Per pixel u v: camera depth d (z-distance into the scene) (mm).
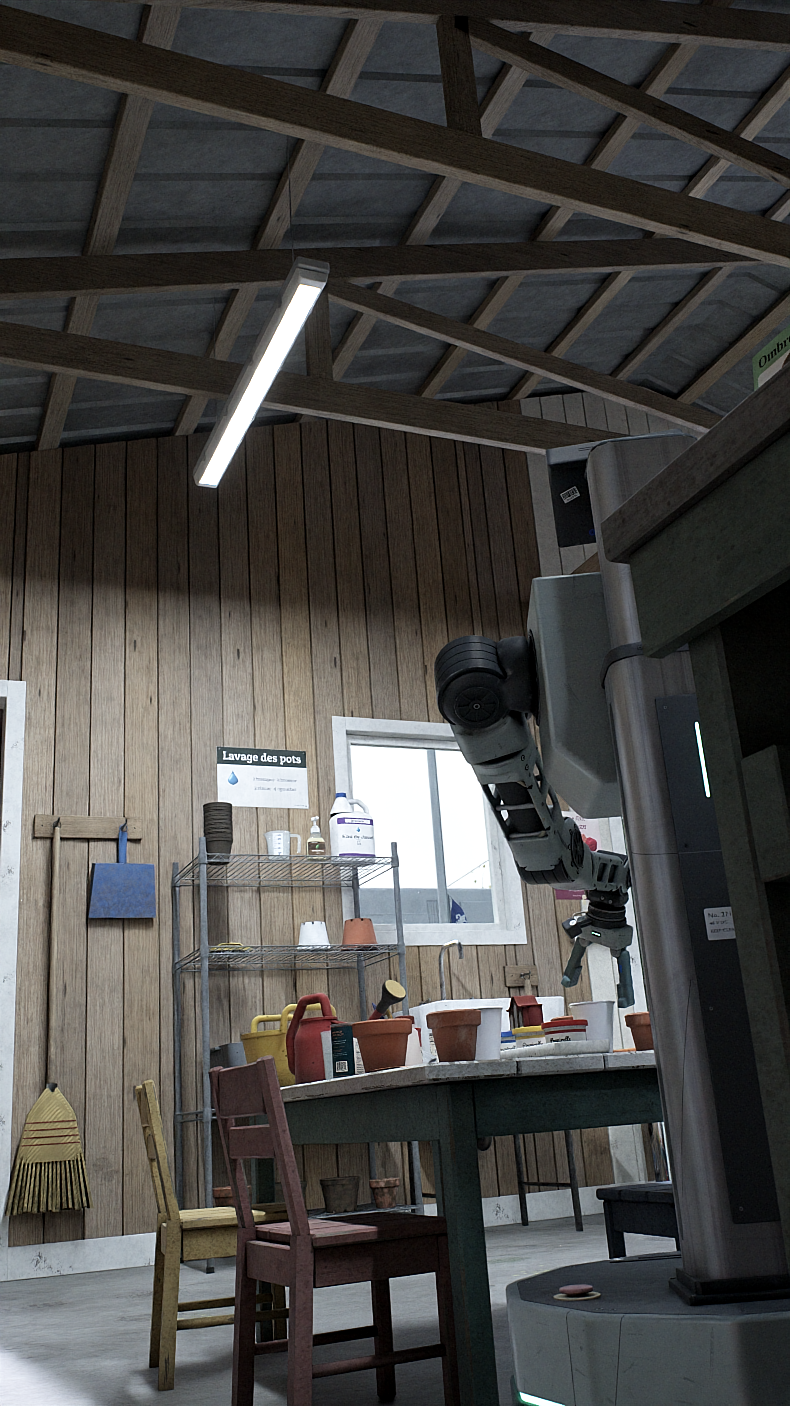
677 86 4383
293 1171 1787
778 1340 1006
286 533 5555
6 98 3360
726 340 6469
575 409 6549
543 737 1502
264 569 5444
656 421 6767
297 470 5697
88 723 4878
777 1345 1005
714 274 5813
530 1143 5013
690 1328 1030
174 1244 2254
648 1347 1045
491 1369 1697
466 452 6143
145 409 5262
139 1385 2227
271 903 4925
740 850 838
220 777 5020
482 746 1563
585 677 1430
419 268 4647
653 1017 1228
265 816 5043
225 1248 2279
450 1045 1877
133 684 5011
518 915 5348
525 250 4914
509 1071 1798
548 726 1422
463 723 1538
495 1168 4916
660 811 1250
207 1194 4001
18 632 4891
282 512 5585
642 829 1255
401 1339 2506
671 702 1285
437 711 5550
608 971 5440
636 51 4090
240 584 5370
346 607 5547
